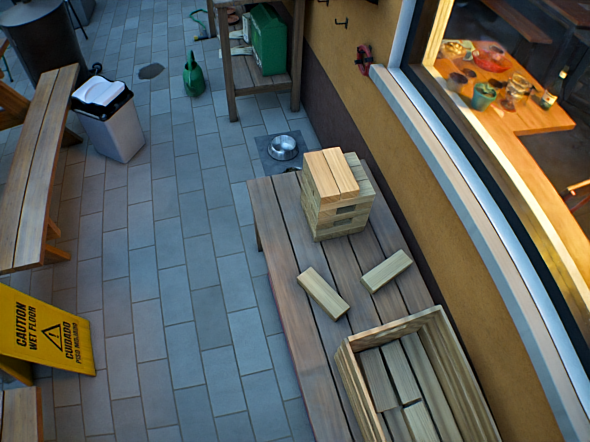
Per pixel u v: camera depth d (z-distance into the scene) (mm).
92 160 2133
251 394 1456
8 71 2598
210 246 1837
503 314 890
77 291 1657
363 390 848
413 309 1191
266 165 2144
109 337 1547
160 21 3164
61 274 1700
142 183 2042
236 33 2481
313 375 1064
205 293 1698
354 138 1698
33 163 1539
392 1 1066
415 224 1301
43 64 2113
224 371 1504
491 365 968
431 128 1065
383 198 1441
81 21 3137
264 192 1432
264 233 1330
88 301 1634
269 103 2463
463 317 1091
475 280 999
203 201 1987
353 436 967
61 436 1271
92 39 3013
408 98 1149
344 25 1483
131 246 1815
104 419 1340
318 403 1018
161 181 2055
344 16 1456
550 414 724
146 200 1977
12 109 1811
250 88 2161
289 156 2156
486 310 965
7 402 957
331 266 1269
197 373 1492
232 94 2161
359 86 1502
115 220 1897
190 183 2053
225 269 1771
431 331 1044
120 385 1431
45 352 1199
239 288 1720
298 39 1959
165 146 2209
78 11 3037
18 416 938
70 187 2011
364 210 1227
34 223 1354
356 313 1178
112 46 2914
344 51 1559
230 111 2266
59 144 1640
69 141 2174
